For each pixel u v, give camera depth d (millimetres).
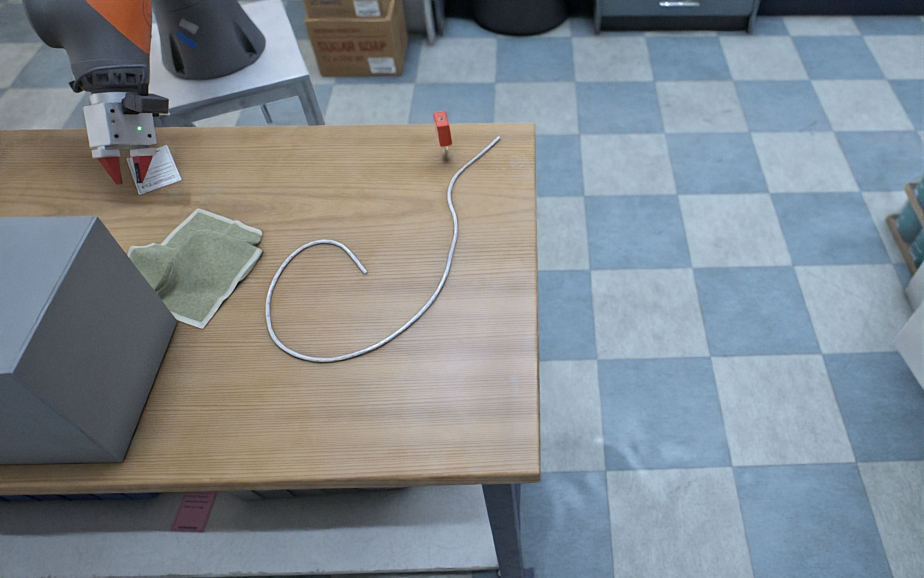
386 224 1043
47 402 672
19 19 2789
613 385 1730
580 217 2106
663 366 1768
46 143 1153
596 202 2149
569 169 2245
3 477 780
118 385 786
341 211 1059
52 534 1305
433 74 2573
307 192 1085
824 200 2166
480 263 995
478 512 1345
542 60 2640
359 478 788
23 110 2410
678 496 1548
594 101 2479
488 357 893
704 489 1559
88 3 969
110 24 988
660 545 1478
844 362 1781
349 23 2387
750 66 2632
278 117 2400
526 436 822
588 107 2456
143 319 839
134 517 1329
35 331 657
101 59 991
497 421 834
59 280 696
